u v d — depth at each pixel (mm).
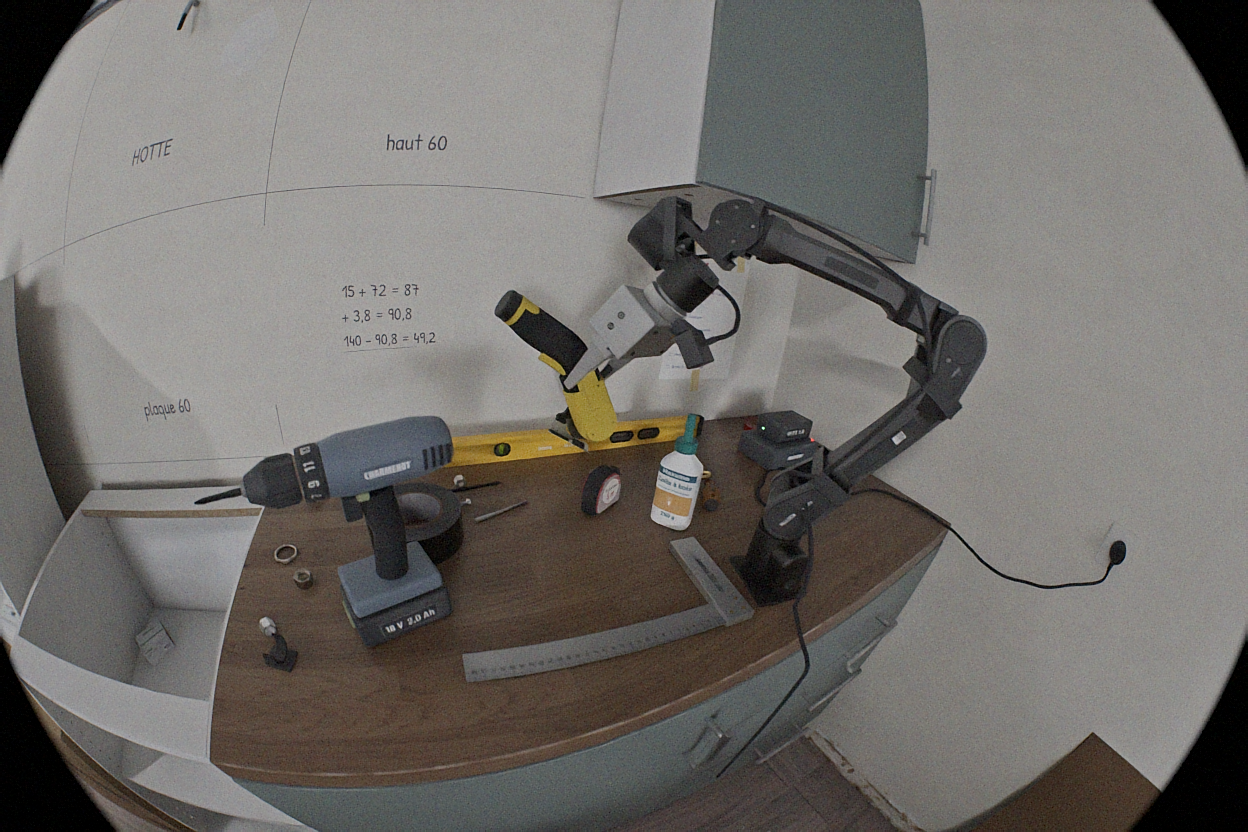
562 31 560
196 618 520
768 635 432
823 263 386
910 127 569
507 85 572
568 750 301
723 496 730
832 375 974
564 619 435
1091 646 313
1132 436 315
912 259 701
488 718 298
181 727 143
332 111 455
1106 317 355
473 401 780
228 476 572
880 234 623
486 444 725
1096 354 385
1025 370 531
